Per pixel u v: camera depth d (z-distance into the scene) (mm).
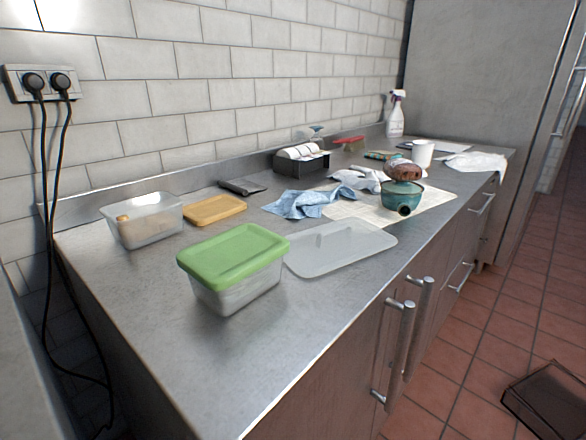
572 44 1326
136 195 850
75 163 763
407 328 612
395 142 1674
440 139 1813
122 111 809
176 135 940
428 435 1092
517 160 1589
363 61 1593
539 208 2922
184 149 973
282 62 1179
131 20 767
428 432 1102
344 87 1531
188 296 518
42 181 723
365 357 644
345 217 797
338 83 1484
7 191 681
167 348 420
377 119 1884
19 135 670
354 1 1402
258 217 803
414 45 1748
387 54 1757
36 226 739
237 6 973
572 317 1617
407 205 746
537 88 1447
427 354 1408
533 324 1573
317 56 1318
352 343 558
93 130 772
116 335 523
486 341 1475
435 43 1674
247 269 453
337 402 588
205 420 332
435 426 1120
